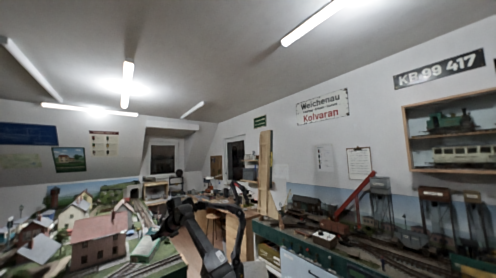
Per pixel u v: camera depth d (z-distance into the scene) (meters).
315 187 2.148
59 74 1.678
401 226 1.491
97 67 1.584
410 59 1.482
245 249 2.263
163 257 1.323
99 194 3.567
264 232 1.875
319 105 2.139
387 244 1.348
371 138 1.693
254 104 2.880
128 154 3.591
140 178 4.077
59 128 2.722
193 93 2.296
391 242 1.315
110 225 1.353
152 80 1.881
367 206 1.697
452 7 1.078
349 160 1.833
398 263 1.118
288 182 2.489
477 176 1.187
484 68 1.179
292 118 2.474
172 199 0.714
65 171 3.163
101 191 3.321
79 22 1.075
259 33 1.235
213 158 4.449
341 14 1.097
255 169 2.842
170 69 1.671
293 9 1.045
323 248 1.359
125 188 3.361
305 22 1.131
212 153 4.536
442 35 1.338
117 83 1.918
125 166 3.728
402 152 1.505
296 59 1.588
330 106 2.026
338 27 1.209
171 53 1.423
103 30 1.148
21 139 2.567
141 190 3.580
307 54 1.516
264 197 1.929
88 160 3.253
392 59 1.581
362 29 1.238
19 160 2.710
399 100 1.532
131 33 1.185
